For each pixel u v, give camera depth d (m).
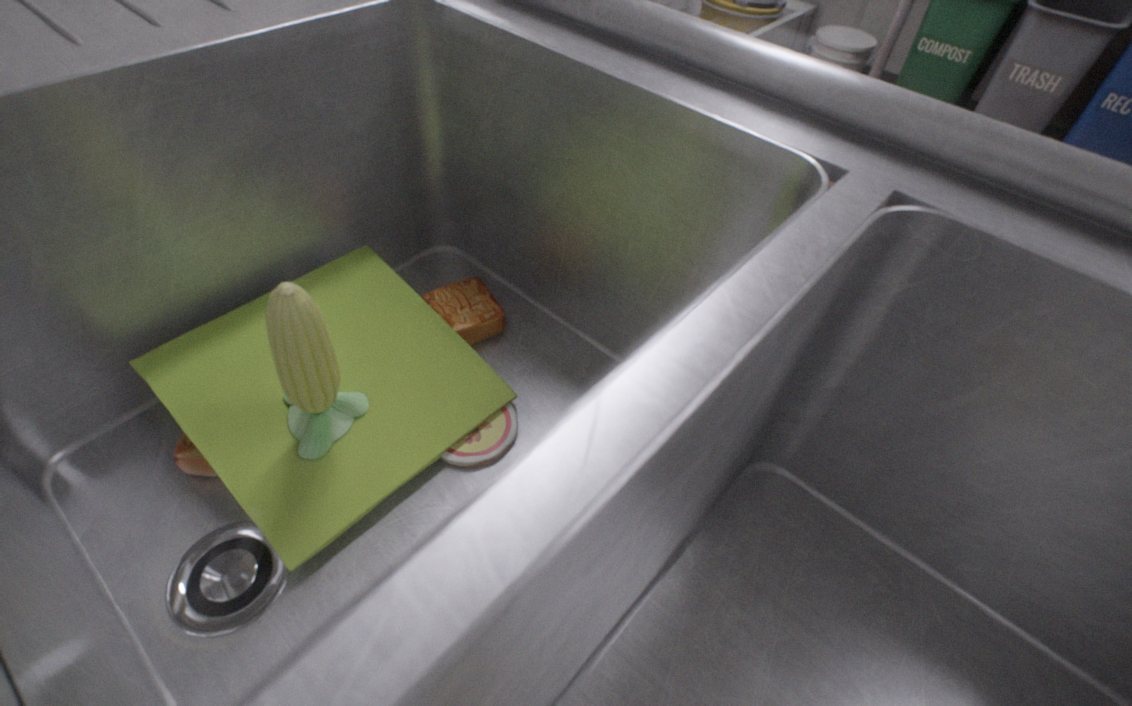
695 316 0.281
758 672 0.451
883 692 0.447
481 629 0.180
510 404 0.598
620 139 0.493
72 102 0.414
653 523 0.326
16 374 0.480
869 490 0.514
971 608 0.494
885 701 0.443
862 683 0.450
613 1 0.488
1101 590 0.417
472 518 0.205
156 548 0.488
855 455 0.504
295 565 0.467
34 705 0.262
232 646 0.442
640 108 0.463
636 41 0.490
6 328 0.457
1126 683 0.443
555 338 0.678
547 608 0.234
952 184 0.379
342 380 0.563
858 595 0.496
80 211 0.453
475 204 0.694
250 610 0.459
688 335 0.272
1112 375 0.340
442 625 0.180
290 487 0.499
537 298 0.712
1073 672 0.464
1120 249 0.340
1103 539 0.396
